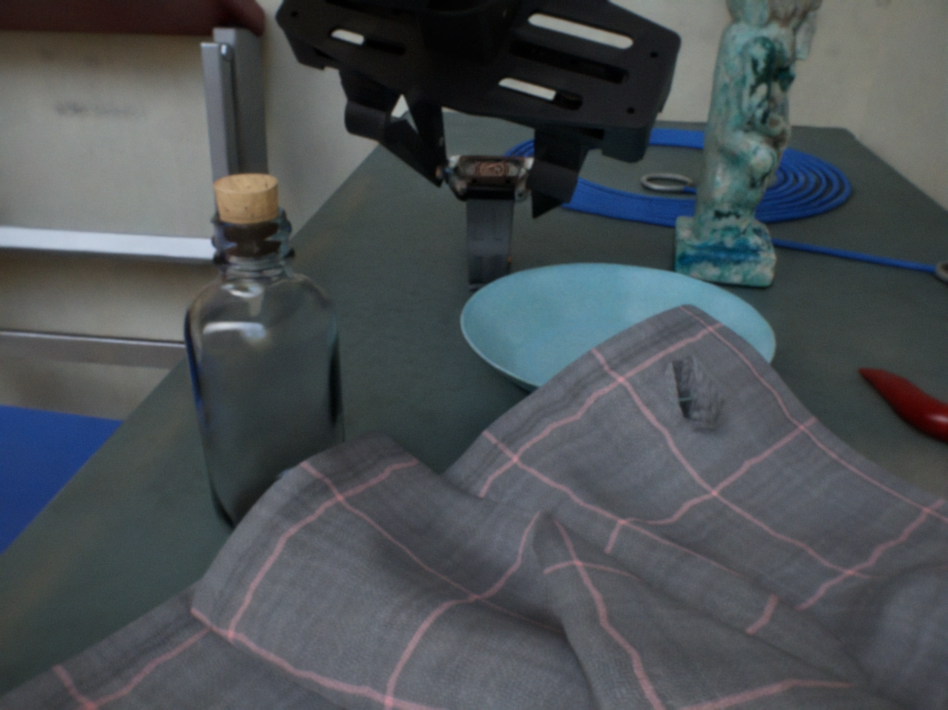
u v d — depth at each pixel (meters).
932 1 0.610
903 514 0.240
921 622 0.189
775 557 0.225
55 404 1.007
